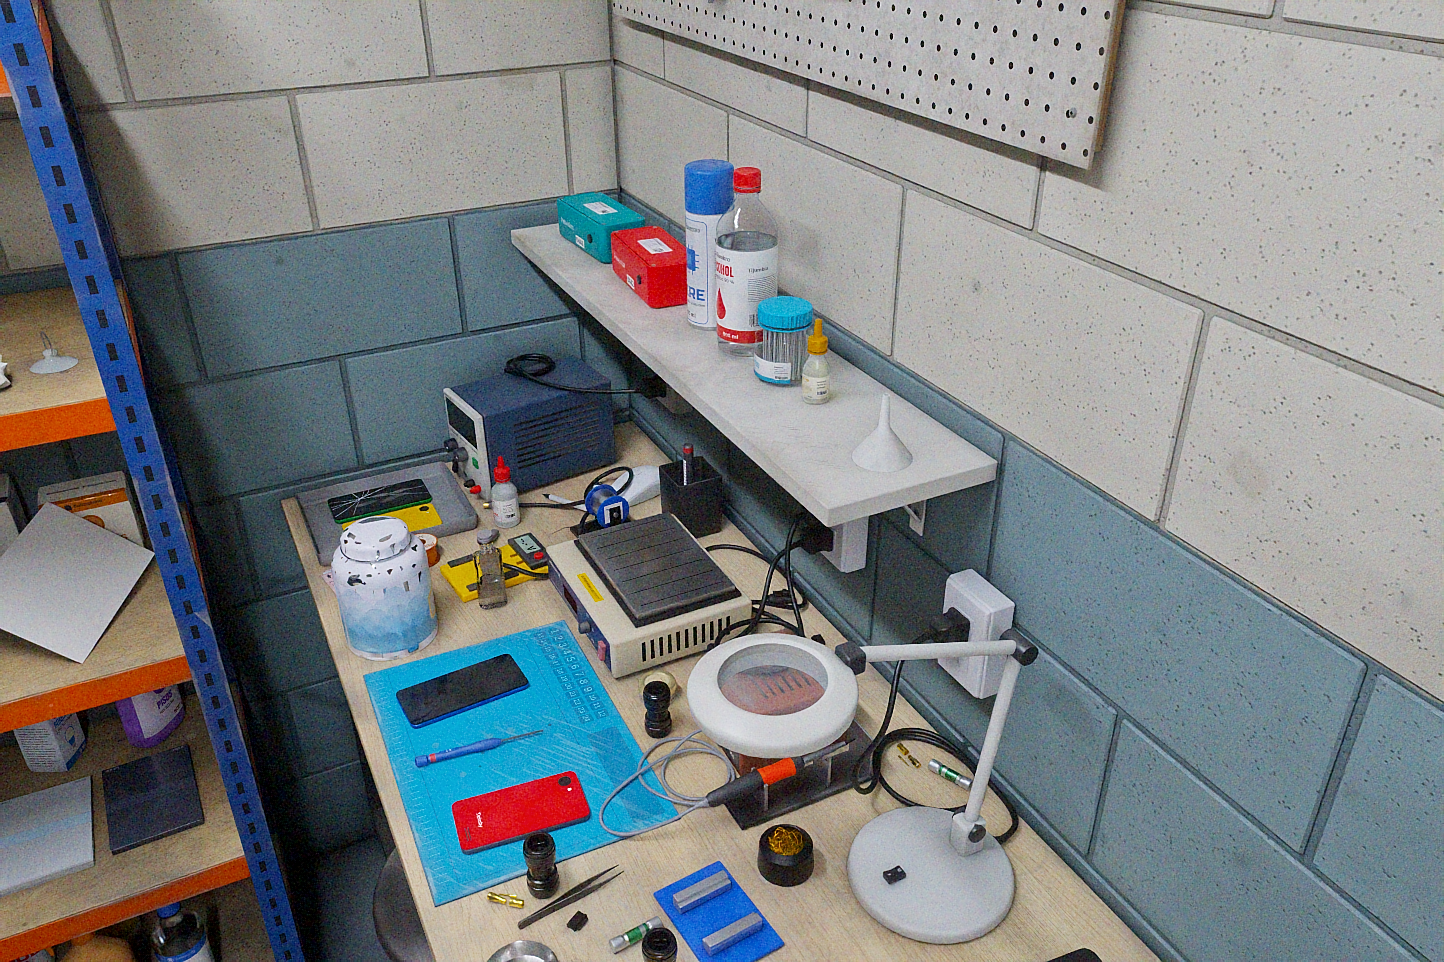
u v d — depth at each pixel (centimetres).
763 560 169.5
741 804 126.5
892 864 117.2
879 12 111.9
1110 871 114.4
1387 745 82.5
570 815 124.5
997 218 107.3
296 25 157.3
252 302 170.8
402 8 162.3
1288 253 80.3
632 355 202.9
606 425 190.4
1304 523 84.2
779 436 119.7
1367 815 85.5
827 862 120.3
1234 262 84.4
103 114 151.9
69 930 156.0
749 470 169.6
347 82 163.3
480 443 177.8
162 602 155.2
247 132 160.4
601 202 174.1
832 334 138.6
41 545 150.9
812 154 133.2
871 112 120.8
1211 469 90.8
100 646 147.0
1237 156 82.2
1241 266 84.0
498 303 188.3
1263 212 81.3
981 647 104.8
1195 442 91.6
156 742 182.4
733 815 125.3
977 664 120.4
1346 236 76.2
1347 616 82.8
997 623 117.8
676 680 145.9
